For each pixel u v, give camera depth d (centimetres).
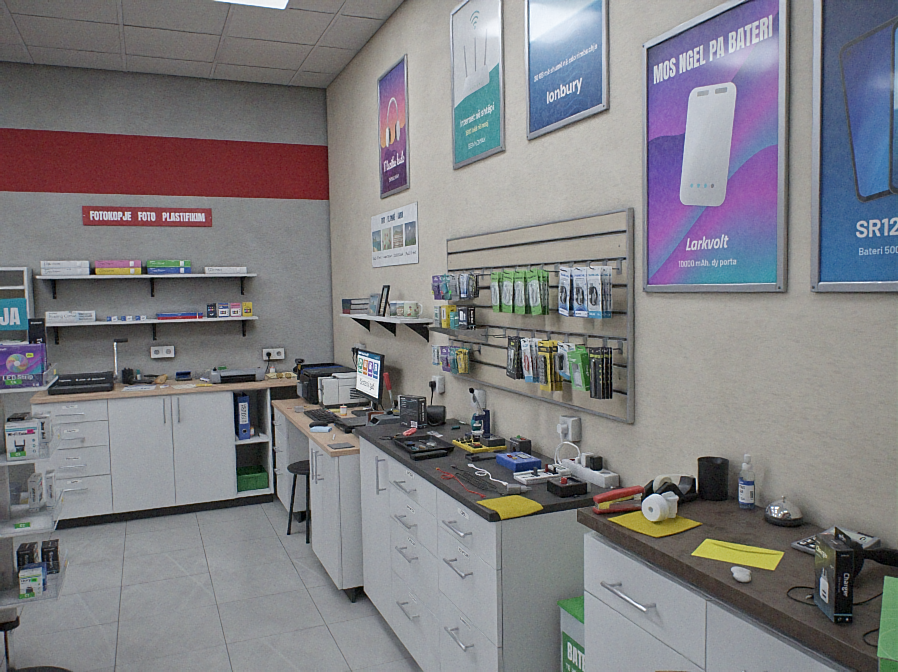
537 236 282.8
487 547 223.4
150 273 529.3
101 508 491.4
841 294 162.6
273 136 579.5
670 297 215.8
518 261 298.0
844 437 163.5
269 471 540.4
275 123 579.5
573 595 229.5
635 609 168.5
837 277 162.6
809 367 171.4
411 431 336.4
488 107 320.0
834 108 161.3
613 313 241.4
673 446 217.5
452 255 361.2
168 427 504.9
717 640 144.1
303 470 452.1
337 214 576.8
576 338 260.3
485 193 328.2
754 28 181.1
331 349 607.4
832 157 162.4
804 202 170.6
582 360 236.4
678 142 208.6
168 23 442.5
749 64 183.1
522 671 223.9
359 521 364.4
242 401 531.5
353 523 363.2
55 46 479.0
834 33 160.4
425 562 275.7
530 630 224.1
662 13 213.3
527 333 293.6
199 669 303.8
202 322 566.8
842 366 163.2
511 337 285.4
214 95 560.8
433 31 376.3
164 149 549.3
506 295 288.3
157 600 372.7
